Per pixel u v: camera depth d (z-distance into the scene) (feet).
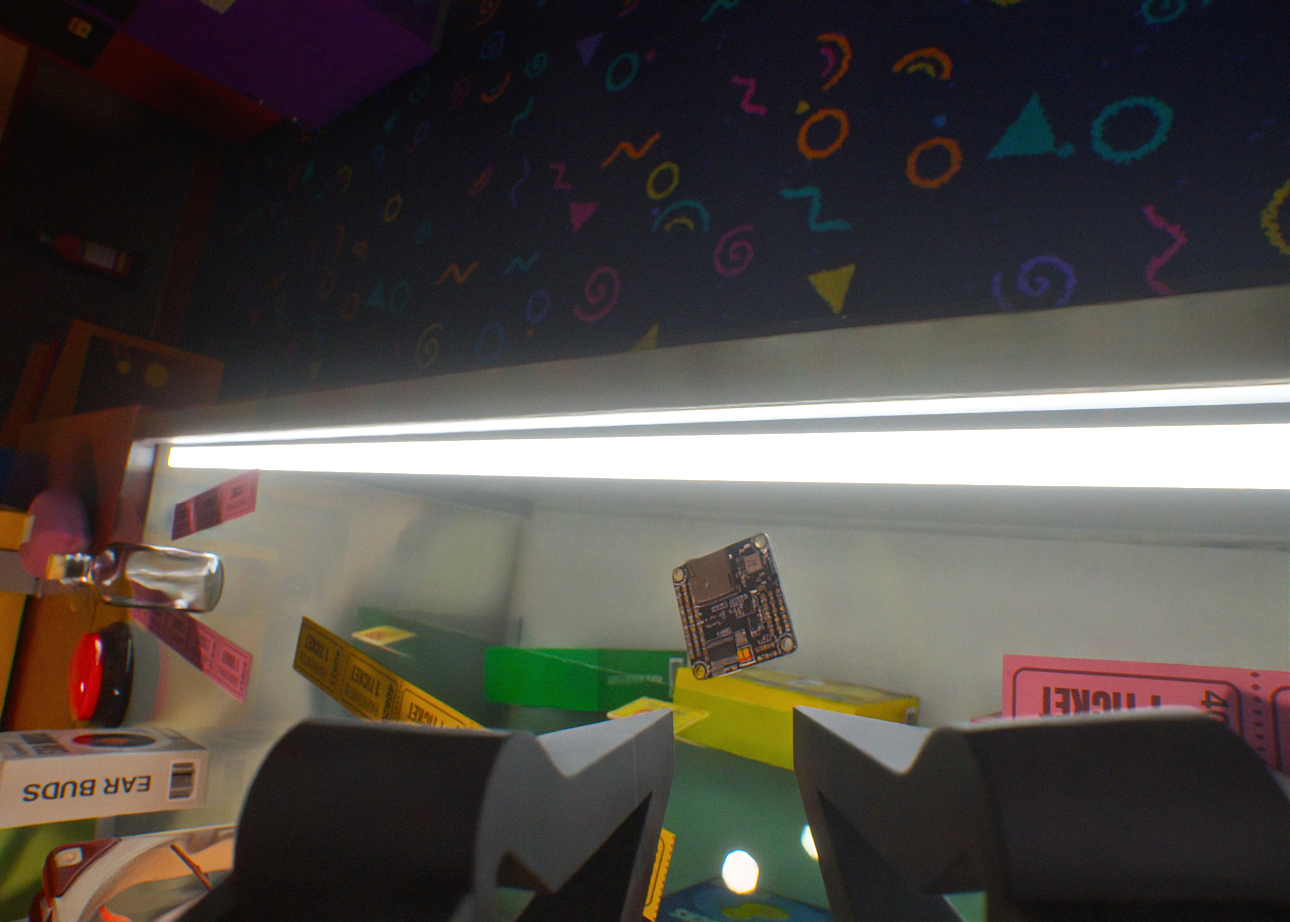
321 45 7.585
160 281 11.465
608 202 5.567
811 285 4.302
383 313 7.395
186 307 11.768
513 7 7.095
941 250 3.827
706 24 5.293
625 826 0.326
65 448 2.894
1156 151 3.222
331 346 8.000
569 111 6.121
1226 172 3.026
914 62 4.131
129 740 1.442
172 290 11.592
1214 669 0.487
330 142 9.303
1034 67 3.667
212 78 8.339
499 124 6.767
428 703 1.026
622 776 0.294
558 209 5.933
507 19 7.115
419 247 7.210
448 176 7.150
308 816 0.174
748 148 4.804
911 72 4.132
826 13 4.608
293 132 10.313
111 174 10.864
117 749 1.354
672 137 5.275
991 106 3.783
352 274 8.033
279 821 0.174
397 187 7.792
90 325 8.446
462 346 6.386
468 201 6.815
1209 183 3.061
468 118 7.155
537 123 6.379
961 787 0.172
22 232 9.990
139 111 11.138
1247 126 3.006
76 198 10.510
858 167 4.246
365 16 7.076
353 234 8.236
